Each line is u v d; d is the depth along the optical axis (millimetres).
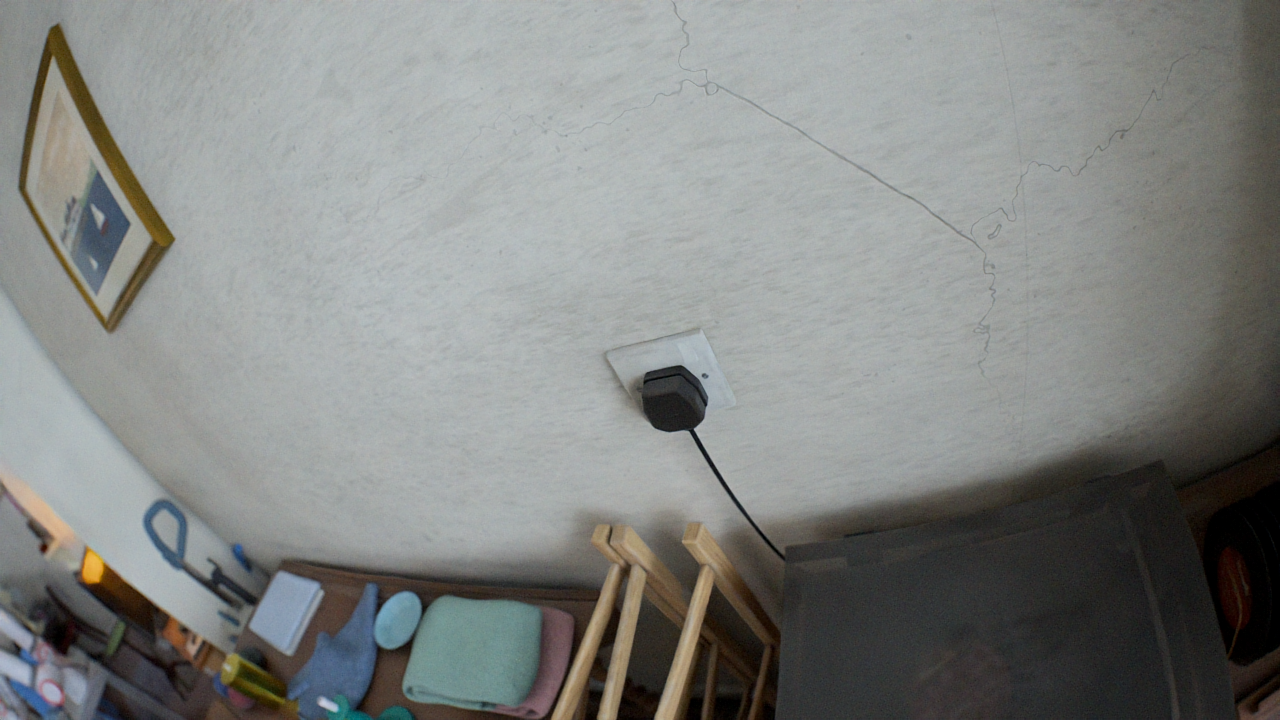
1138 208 268
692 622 488
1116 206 273
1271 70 152
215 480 958
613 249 385
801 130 304
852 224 337
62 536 1410
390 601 833
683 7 269
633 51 291
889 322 380
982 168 289
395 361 515
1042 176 280
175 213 442
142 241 466
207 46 311
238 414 695
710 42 280
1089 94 235
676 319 415
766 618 654
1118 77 220
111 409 944
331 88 331
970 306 355
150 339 632
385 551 901
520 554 756
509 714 593
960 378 399
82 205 450
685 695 669
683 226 363
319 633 815
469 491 657
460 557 821
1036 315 346
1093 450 422
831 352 408
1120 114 234
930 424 439
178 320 572
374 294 460
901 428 448
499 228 390
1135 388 363
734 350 425
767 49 276
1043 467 450
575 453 554
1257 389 316
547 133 335
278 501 898
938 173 300
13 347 779
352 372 545
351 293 465
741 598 587
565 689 475
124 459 1097
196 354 615
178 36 304
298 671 787
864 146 301
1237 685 199
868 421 449
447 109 333
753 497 551
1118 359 349
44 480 809
